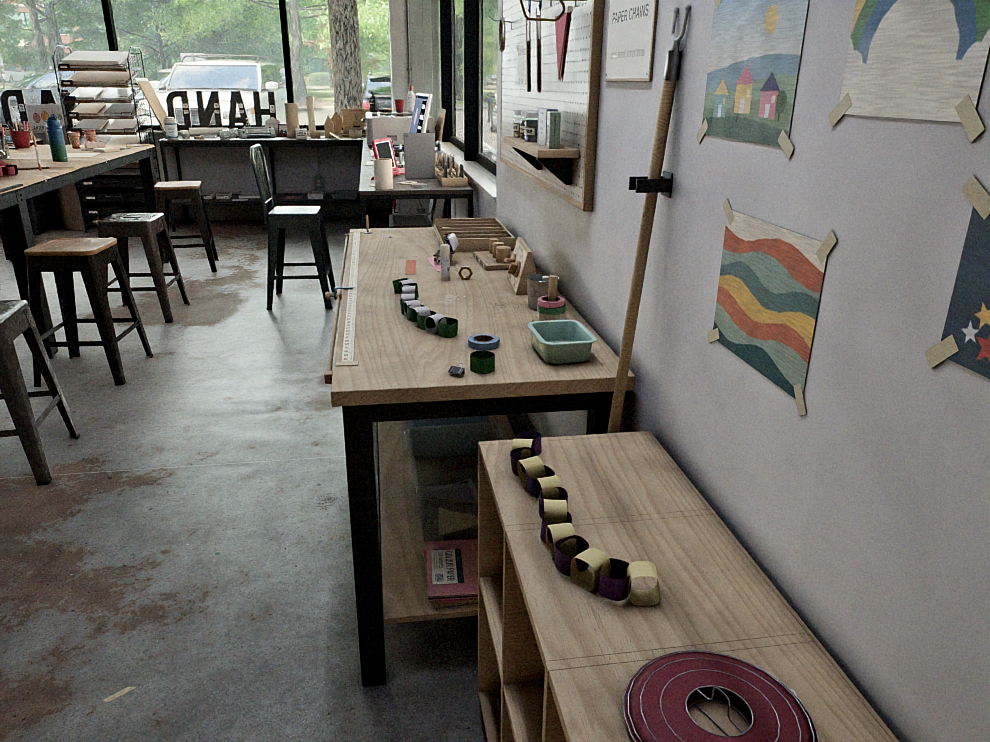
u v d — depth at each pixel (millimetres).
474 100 4786
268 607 2096
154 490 2686
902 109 780
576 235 2075
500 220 3319
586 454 1441
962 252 709
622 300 1710
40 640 1966
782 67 1001
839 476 922
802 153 967
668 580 1078
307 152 7712
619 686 888
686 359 1367
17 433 2648
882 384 834
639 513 1245
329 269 4985
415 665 1893
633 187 1423
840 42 878
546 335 1790
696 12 1256
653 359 1533
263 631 2005
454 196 3952
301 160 7731
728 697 869
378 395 1530
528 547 1151
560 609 1017
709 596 1045
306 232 7251
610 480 1347
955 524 736
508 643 1276
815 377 962
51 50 28714
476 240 2744
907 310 789
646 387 1582
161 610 2081
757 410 1116
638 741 798
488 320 1970
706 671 885
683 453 1402
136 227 4365
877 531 855
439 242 2879
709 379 1275
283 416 3286
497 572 1591
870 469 862
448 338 1830
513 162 2820
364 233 3073
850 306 884
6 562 2280
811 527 988
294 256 6262
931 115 740
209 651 1933
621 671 910
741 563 1118
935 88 733
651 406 1558
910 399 791
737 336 1164
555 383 1584
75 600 2117
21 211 3649
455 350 1749
